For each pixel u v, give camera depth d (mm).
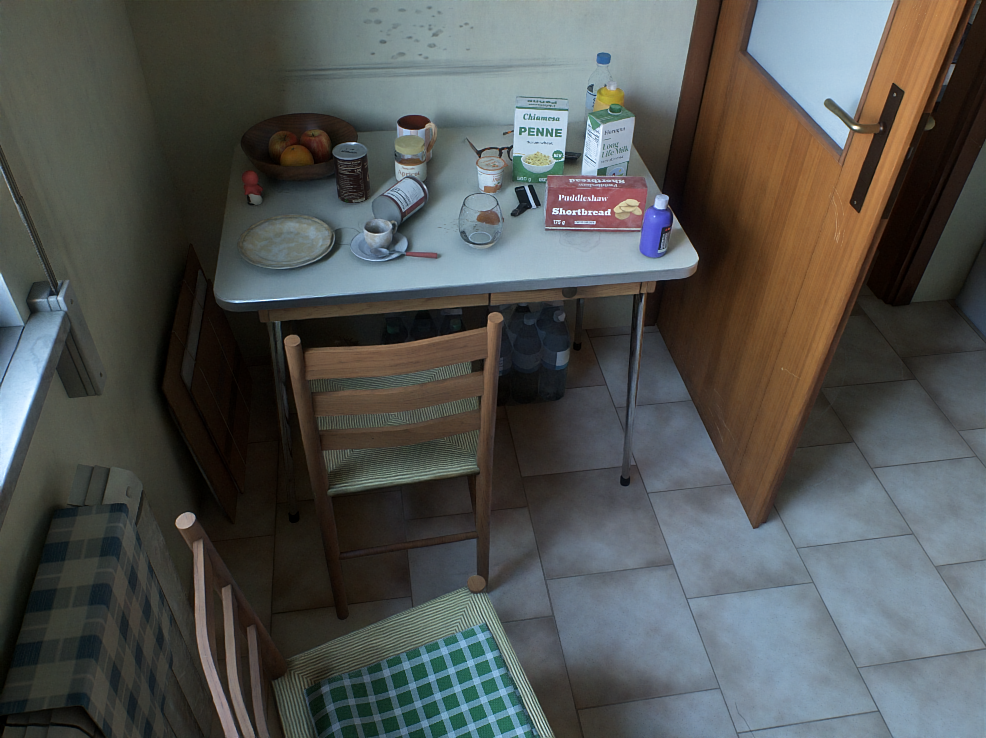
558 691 1831
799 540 2152
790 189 1822
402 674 1370
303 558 2067
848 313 1705
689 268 1734
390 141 2101
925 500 2263
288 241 1748
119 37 1809
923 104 1382
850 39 4769
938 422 2488
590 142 1845
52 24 1411
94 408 1452
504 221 1840
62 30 1457
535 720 1321
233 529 2125
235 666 1077
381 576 2035
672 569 2075
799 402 1864
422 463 1713
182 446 2047
